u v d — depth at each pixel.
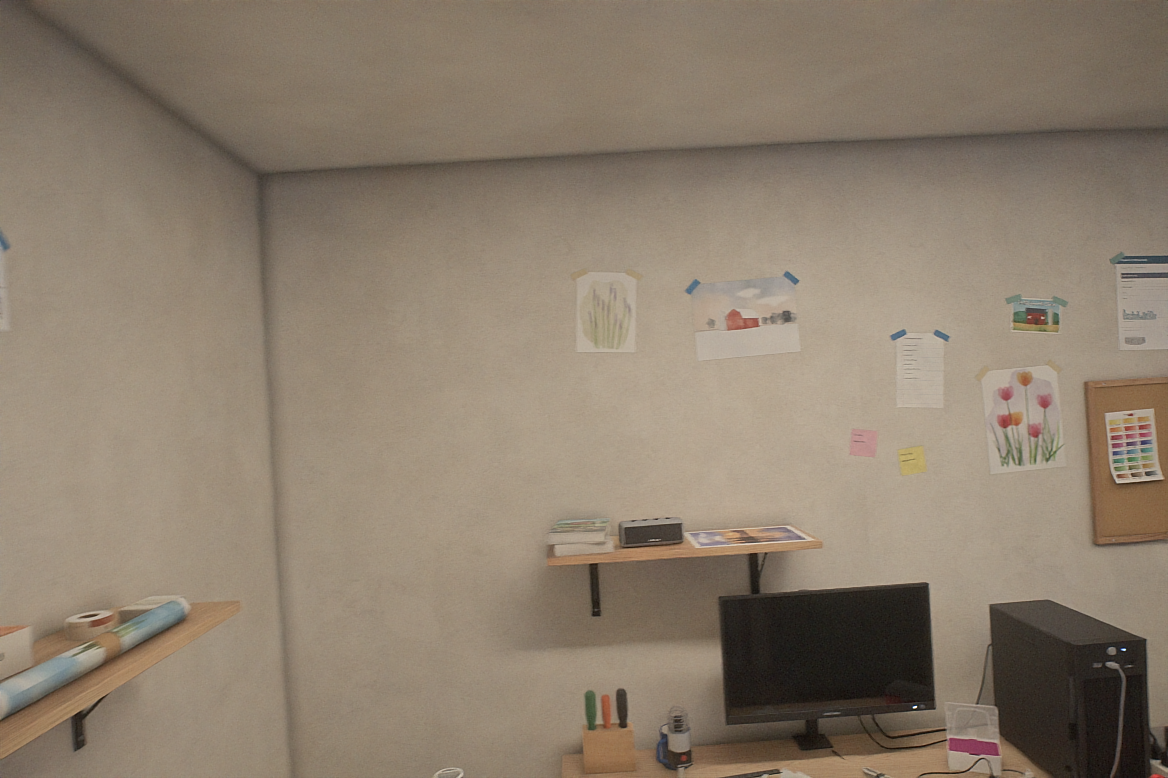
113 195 1.420
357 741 2.108
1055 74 1.735
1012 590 2.133
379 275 2.131
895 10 1.402
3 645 0.968
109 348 1.384
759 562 2.128
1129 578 2.137
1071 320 2.148
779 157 2.147
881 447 2.136
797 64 1.620
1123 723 1.656
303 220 2.131
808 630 1.874
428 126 1.855
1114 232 2.154
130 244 1.470
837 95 1.805
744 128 2.001
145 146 1.541
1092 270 2.151
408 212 2.134
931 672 1.875
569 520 2.091
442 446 2.124
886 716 2.124
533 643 2.118
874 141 2.151
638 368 2.133
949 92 1.819
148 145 1.553
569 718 2.115
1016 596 2.133
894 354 2.141
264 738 1.939
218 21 1.298
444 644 2.115
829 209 2.146
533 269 2.135
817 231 2.145
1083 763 1.653
